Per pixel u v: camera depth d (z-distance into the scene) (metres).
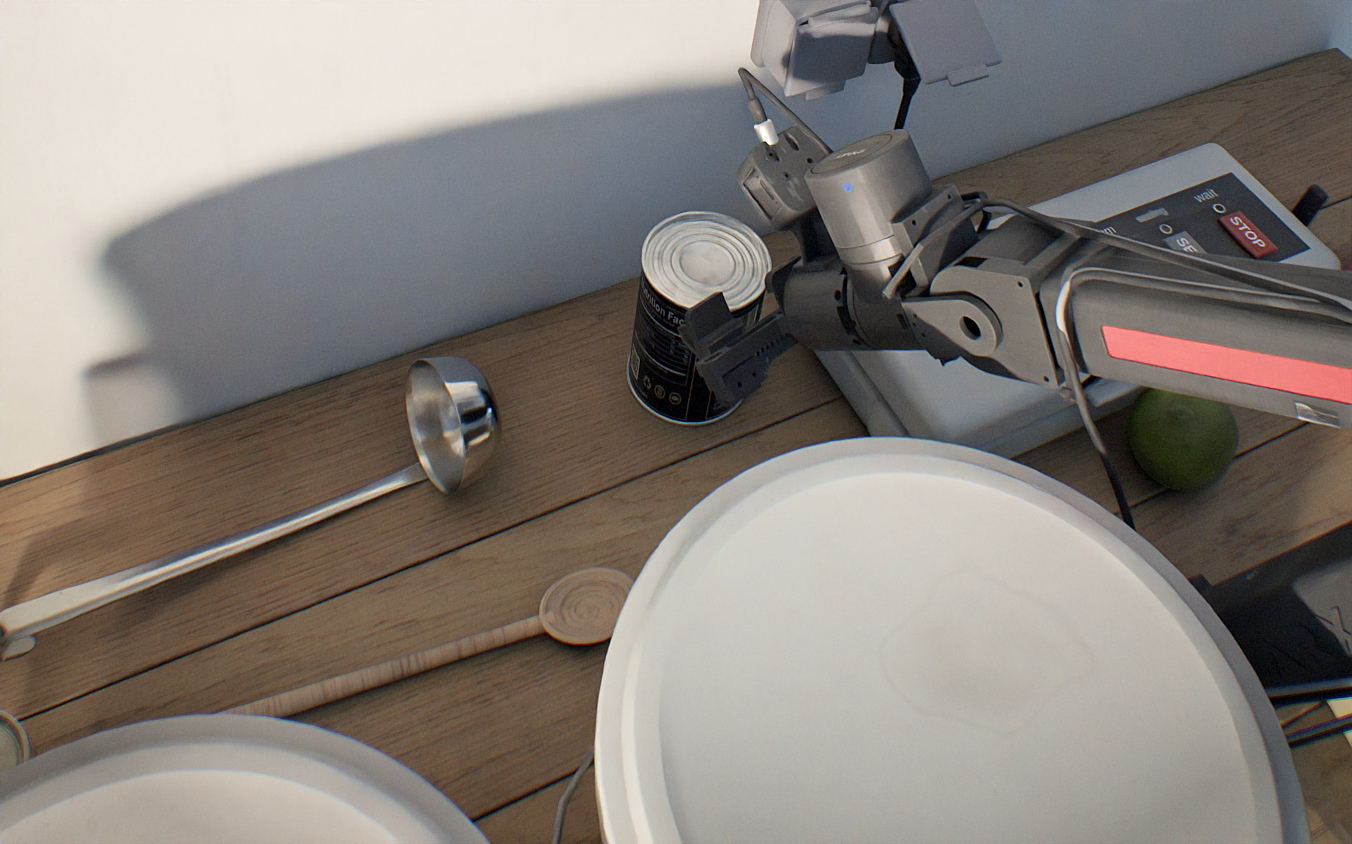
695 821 0.538
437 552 0.903
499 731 0.822
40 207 0.803
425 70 0.876
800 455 0.670
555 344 1.035
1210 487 0.997
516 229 1.004
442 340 1.039
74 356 0.881
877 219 0.770
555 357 1.027
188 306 0.901
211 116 0.821
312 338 0.973
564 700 0.840
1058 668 0.598
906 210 0.771
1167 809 0.558
